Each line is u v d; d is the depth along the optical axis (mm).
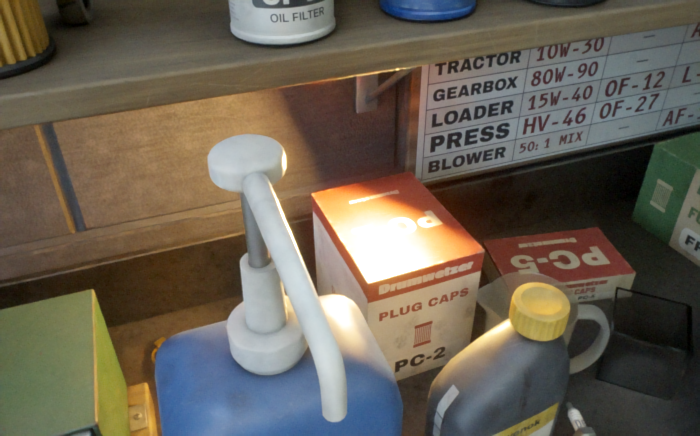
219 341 422
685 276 822
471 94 764
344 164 771
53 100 365
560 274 767
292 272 256
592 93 834
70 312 527
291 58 403
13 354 489
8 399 452
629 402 656
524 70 773
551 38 468
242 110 682
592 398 661
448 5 445
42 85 366
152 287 743
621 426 632
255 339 386
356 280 616
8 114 360
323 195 702
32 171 638
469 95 764
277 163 321
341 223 657
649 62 840
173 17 472
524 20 457
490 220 887
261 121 698
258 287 368
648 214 897
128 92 378
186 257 737
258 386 391
